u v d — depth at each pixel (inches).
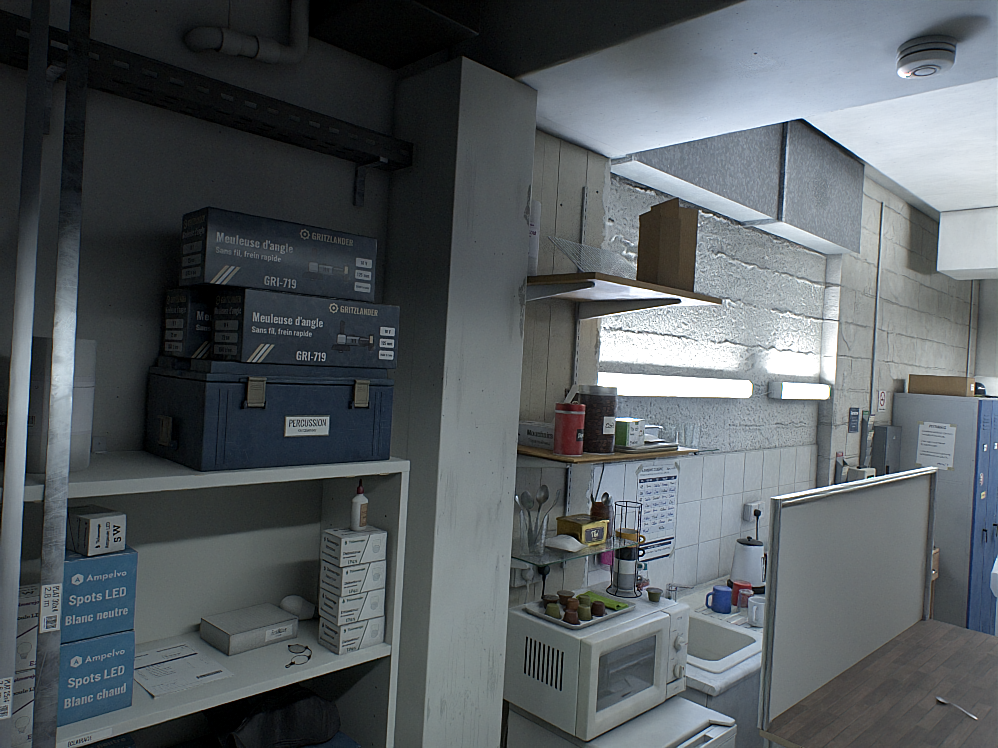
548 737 79.87
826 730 80.24
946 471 182.36
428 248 70.16
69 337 44.72
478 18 65.54
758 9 56.12
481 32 76.30
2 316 52.15
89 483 44.56
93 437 56.57
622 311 88.48
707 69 67.60
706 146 111.98
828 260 165.22
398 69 75.64
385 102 74.66
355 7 61.94
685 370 124.35
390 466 60.62
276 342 53.99
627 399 112.81
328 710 62.72
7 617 40.50
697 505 128.07
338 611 58.94
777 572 79.63
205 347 56.31
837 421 165.30
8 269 52.29
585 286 72.07
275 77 66.08
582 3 66.39
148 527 59.23
